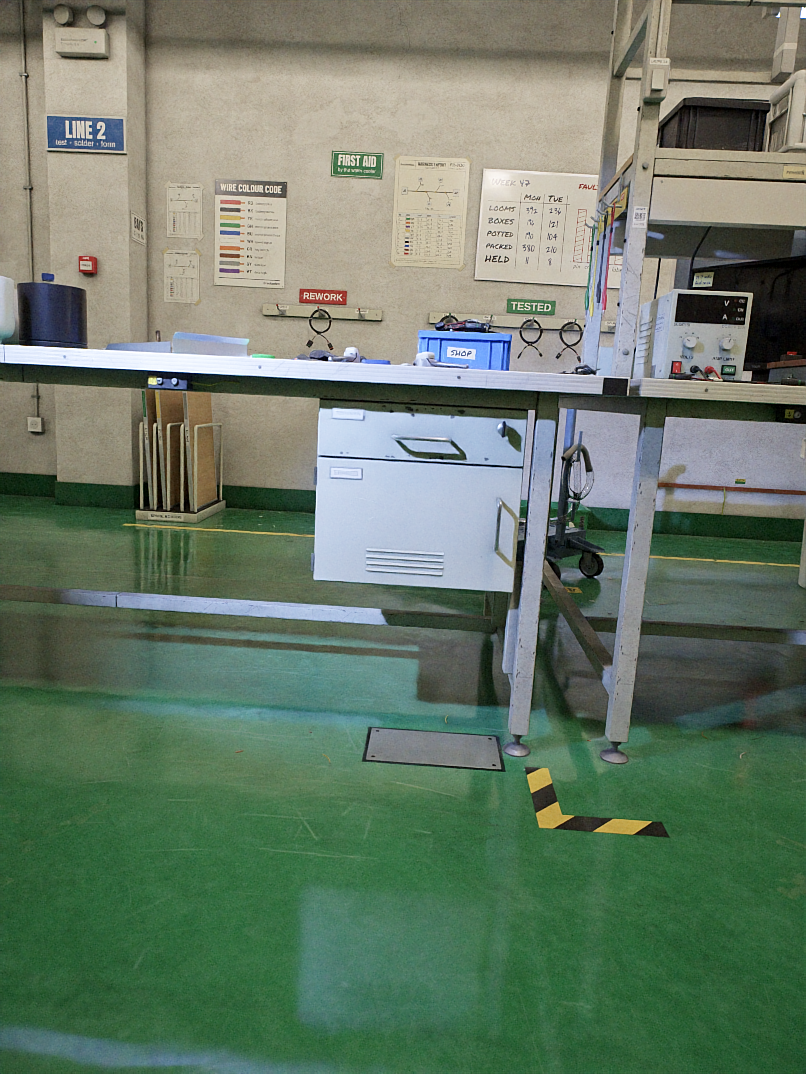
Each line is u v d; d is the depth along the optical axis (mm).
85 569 2980
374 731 1683
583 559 3305
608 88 2010
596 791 1477
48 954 985
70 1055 840
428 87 4185
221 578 2953
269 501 4650
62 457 4401
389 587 2953
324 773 1490
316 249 4373
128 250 4167
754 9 4035
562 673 2113
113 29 3963
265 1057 851
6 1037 859
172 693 1835
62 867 1162
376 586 2958
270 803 1372
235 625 2382
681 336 1660
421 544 1538
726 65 4091
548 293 4354
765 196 1659
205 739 1606
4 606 2450
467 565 1541
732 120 1693
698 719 1848
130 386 1516
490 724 1756
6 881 1123
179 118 4280
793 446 4443
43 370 1518
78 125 4044
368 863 1212
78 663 1995
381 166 4269
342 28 4152
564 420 4482
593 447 4502
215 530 3918
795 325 1907
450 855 1245
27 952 987
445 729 1717
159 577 2918
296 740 1624
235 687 1892
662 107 4145
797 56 4066
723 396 1400
